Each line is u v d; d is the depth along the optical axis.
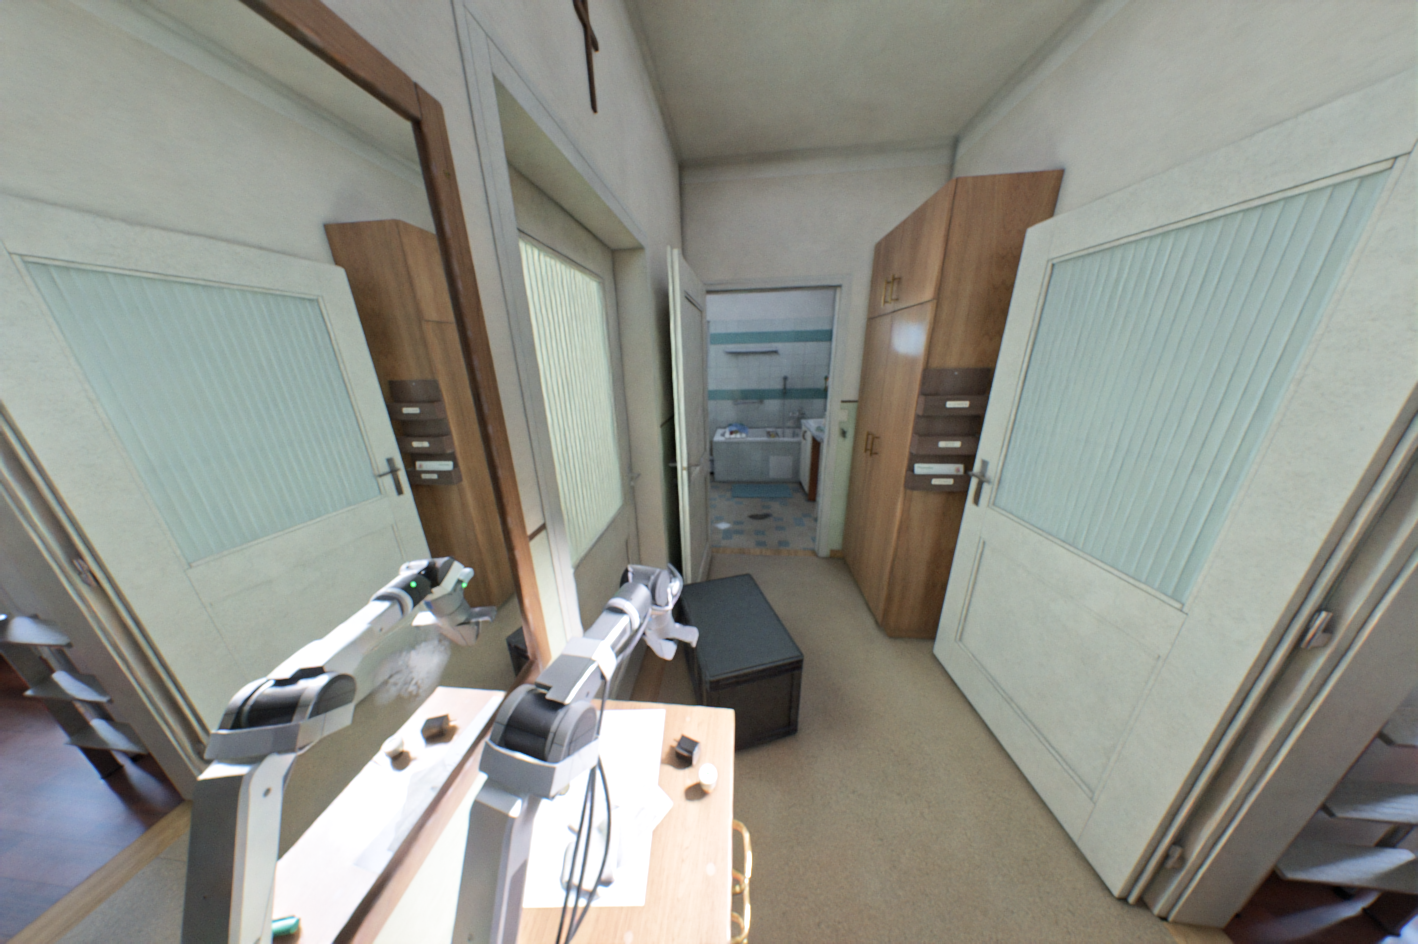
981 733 1.497
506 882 0.313
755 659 1.379
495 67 0.540
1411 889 0.885
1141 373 0.968
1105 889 1.056
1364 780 0.884
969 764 1.385
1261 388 0.755
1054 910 1.019
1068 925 0.992
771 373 4.823
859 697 1.668
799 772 1.373
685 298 1.696
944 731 1.509
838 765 1.393
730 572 2.669
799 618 2.182
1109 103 1.151
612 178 1.042
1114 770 1.033
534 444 0.651
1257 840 0.869
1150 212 0.931
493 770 0.347
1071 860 1.118
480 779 0.526
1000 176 1.332
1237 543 0.783
